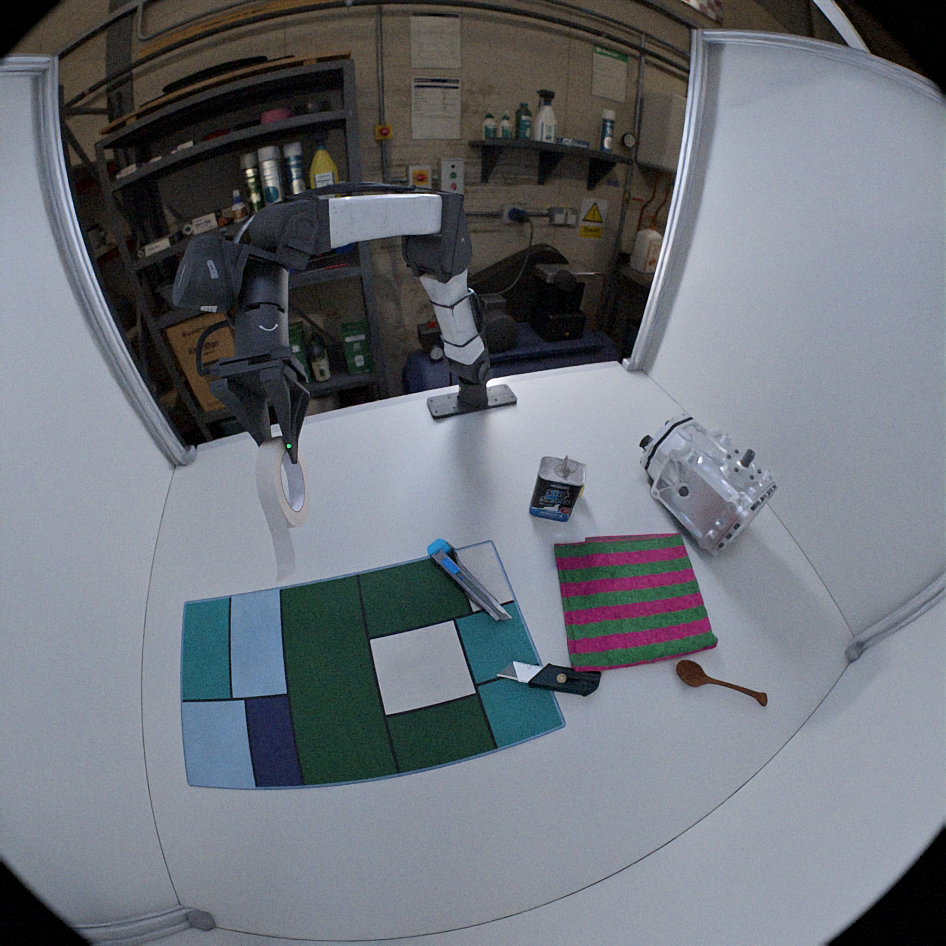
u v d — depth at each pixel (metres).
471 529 0.587
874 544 0.347
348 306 1.612
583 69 0.954
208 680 0.388
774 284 0.469
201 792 0.270
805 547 0.511
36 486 0.259
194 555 0.531
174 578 0.496
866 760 0.108
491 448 0.714
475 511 0.612
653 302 0.780
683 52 0.794
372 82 0.887
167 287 0.934
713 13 0.529
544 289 1.550
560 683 0.406
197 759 0.302
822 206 0.299
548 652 0.447
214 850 0.210
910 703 0.107
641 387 0.873
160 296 1.201
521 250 1.643
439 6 0.656
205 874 0.174
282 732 0.356
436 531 0.584
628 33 0.774
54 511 0.288
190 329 1.101
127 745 0.260
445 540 0.573
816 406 0.454
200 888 0.152
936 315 0.166
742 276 0.534
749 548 0.538
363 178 1.197
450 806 0.306
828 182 0.261
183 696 0.363
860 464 0.375
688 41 0.753
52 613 0.235
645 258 1.624
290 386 0.327
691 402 0.783
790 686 0.350
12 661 0.138
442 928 0.177
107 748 0.220
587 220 1.581
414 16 0.678
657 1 0.554
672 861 0.189
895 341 0.261
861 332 0.323
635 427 0.763
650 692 0.394
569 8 0.684
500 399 0.806
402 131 1.085
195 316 1.085
